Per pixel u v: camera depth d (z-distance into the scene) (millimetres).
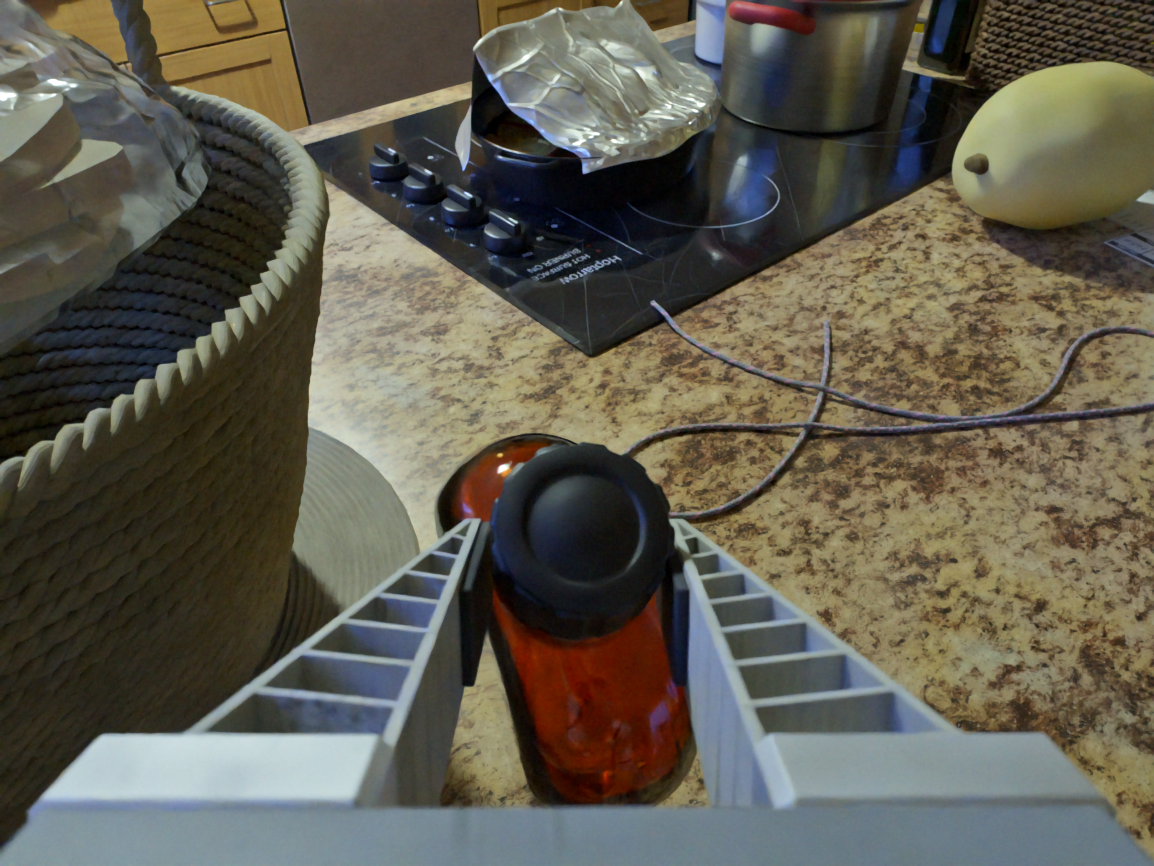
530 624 143
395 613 121
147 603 270
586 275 704
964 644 427
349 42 2239
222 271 441
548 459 140
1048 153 672
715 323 655
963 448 541
